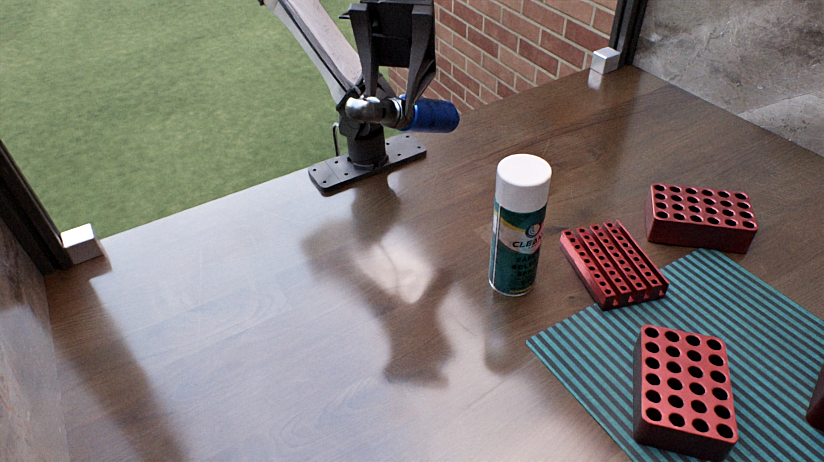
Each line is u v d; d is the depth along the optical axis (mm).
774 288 759
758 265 789
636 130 1039
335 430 637
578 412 641
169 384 691
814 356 681
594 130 1045
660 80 1164
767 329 711
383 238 861
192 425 650
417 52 649
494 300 763
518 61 1954
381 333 732
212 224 901
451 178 960
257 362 708
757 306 737
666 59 1142
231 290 797
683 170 948
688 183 923
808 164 944
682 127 1039
